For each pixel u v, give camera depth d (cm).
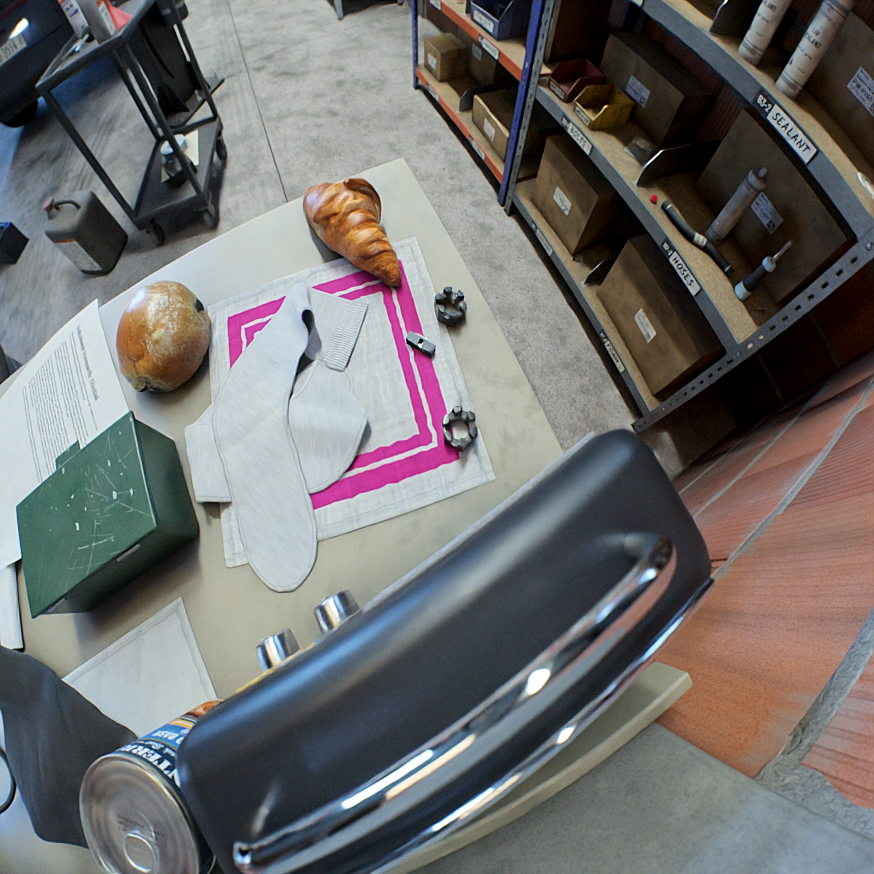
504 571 13.1
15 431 30.9
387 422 31.0
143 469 23.5
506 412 31.3
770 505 43.4
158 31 146.2
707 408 125.8
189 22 242.6
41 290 148.3
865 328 64.6
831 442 43.8
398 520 28.7
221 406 30.9
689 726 20.7
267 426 30.0
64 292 146.6
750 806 10.6
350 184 31.8
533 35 90.9
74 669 24.1
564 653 9.2
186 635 25.7
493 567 13.2
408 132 170.6
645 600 9.4
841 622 17.1
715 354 102.4
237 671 25.1
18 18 122.8
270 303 34.7
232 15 237.3
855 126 40.7
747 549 38.0
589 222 115.8
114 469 23.4
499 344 33.2
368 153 165.7
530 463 30.0
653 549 10.4
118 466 23.5
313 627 26.3
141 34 137.6
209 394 32.0
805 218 60.0
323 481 29.3
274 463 29.3
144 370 28.4
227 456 29.2
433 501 29.0
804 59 36.8
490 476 29.6
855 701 11.5
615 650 12.0
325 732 11.3
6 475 29.3
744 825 10.0
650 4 55.1
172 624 25.9
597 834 15.1
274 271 36.0
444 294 33.5
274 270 36.0
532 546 13.3
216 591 26.9
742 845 9.2
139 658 24.9
